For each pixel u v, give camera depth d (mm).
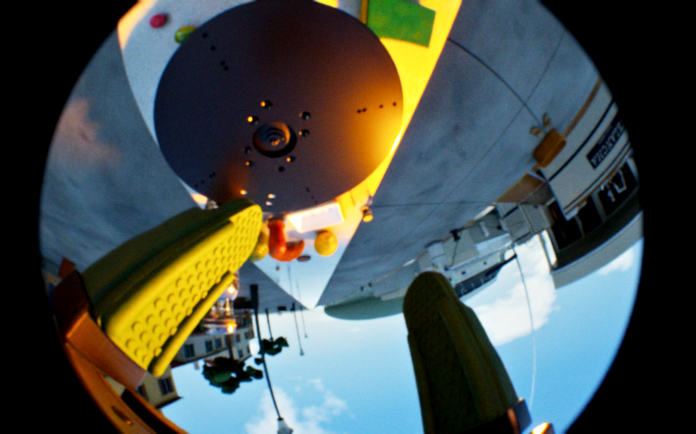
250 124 139
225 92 100
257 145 172
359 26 72
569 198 1181
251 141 158
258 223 73
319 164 214
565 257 2259
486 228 4811
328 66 105
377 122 169
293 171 215
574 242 2086
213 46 59
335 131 173
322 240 517
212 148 146
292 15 56
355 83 124
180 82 69
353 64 106
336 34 78
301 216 403
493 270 6313
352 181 258
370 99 142
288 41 77
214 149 149
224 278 53
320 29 72
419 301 71
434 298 62
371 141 194
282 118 144
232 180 199
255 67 90
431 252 3239
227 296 197
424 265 7491
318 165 215
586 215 3011
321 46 87
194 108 98
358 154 210
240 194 227
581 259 1369
